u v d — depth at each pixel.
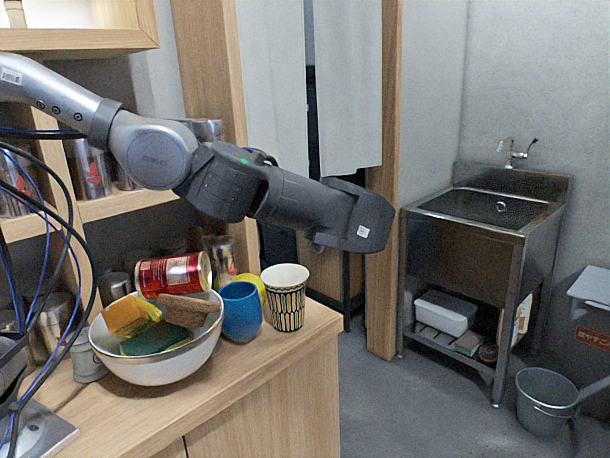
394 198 1.476
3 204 0.601
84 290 0.695
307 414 0.821
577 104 1.386
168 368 0.579
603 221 1.423
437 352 1.756
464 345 1.494
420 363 1.697
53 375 0.675
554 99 1.434
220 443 0.669
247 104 0.956
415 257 1.533
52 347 0.699
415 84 1.425
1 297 0.724
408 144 1.475
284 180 0.447
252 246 0.934
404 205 1.545
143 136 0.381
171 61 0.922
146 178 0.394
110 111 0.387
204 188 0.411
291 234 2.101
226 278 0.924
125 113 0.398
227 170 0.401
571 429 1.343
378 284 1.638
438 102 1.557
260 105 1.005
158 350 0.598
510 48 1.493
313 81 2.252
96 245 0.895
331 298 1.963
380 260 1.596
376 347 1.747
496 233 1.268
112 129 0.387
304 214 0.466
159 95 0.921
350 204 0.501
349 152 1.262
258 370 0.671
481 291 1.369
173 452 0.605
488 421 1.398
